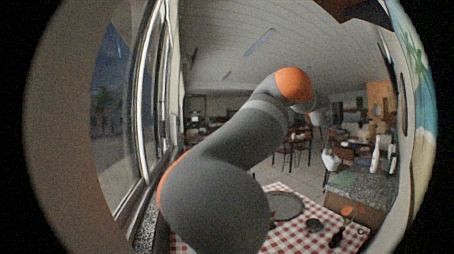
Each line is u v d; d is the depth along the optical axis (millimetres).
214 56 2990
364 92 4745
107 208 152
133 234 244
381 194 239
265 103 289
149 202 483
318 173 2330
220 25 1781
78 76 105
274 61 3263
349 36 1371
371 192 303
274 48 2540
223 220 120
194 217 124
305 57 2776
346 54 2053
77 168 100
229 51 2760
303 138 2747
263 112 269
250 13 1471
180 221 128
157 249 303
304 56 2730
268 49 2612
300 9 1196
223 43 2391
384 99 2713
